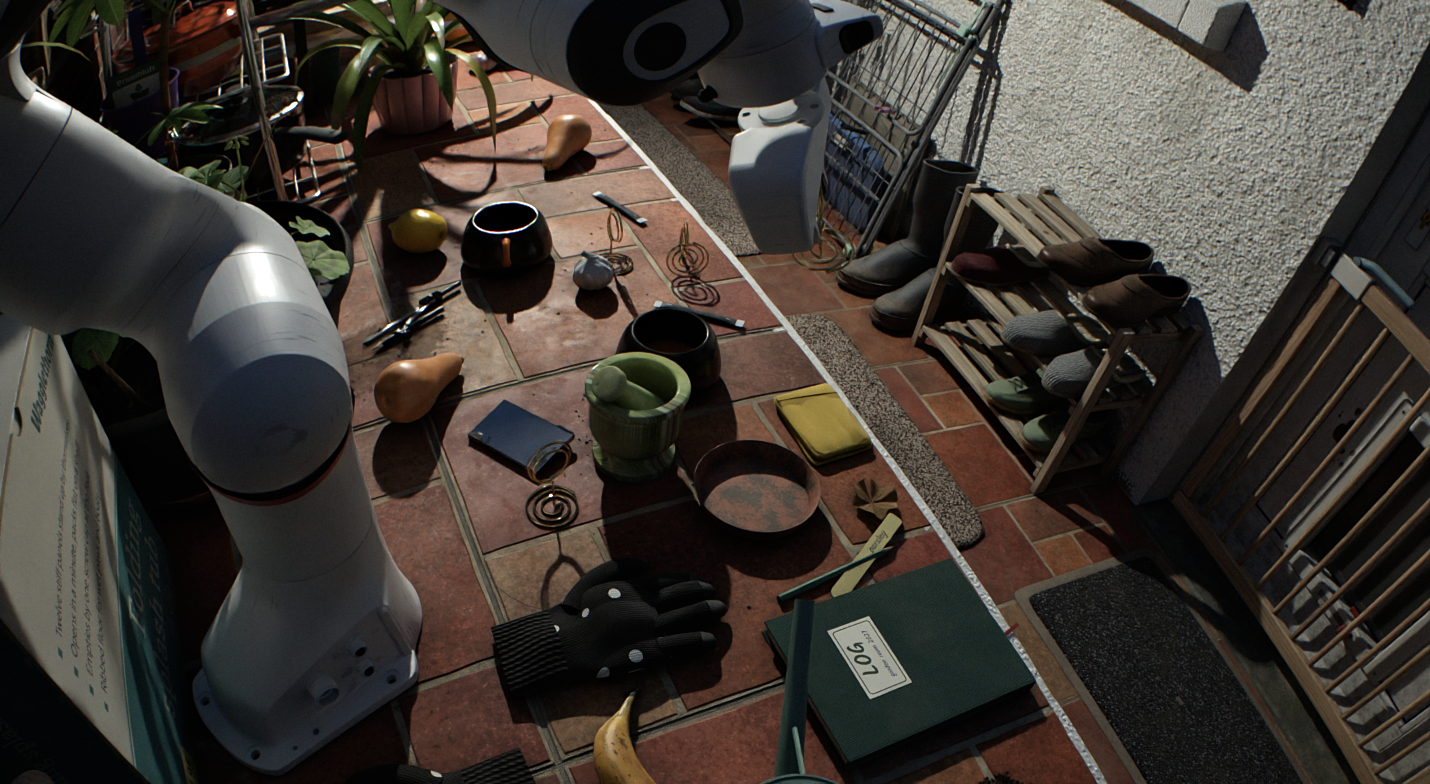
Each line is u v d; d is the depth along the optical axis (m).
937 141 1.863
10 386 0.396
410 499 0.806
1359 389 1.329
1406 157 0.946
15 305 0.287
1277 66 0.985
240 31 0.671
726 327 0.973
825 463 0.894
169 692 0.633
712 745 0.743
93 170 0.265
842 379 1.851
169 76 0.651
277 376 0.375
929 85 1.774
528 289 0.963
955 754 0.774
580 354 0.921
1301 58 0.932
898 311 1.916
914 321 1.955
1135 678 1.625
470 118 1.164
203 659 0.640
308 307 0.398
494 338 0.917
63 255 0.279
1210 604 1.750
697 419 0.899
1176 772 1.550
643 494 0.845
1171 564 1.784
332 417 0.415
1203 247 1.366
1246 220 1.247
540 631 0.737
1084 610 1.674
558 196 1.065
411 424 0.847
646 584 0.774
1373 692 1.461
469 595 0.770
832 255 2.084
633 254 1.018
